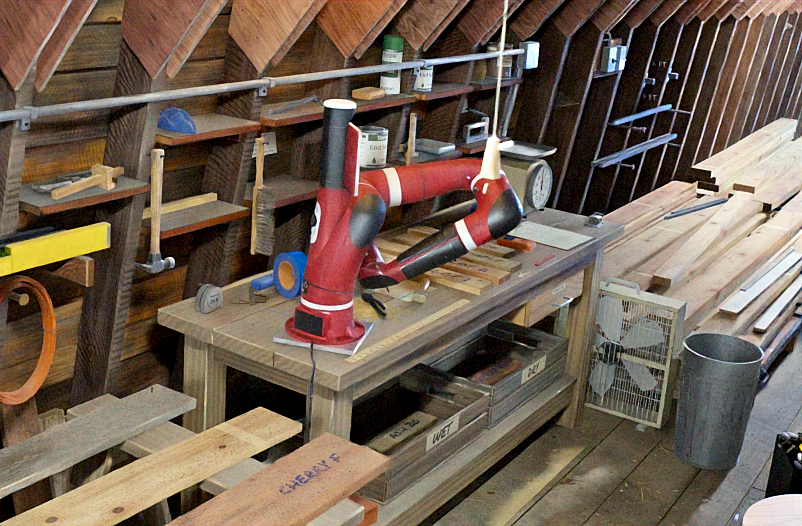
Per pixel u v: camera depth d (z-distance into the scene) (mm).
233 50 2945
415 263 2872
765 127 8681
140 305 3031
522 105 4755
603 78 5362
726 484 3740
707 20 6625
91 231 2277
